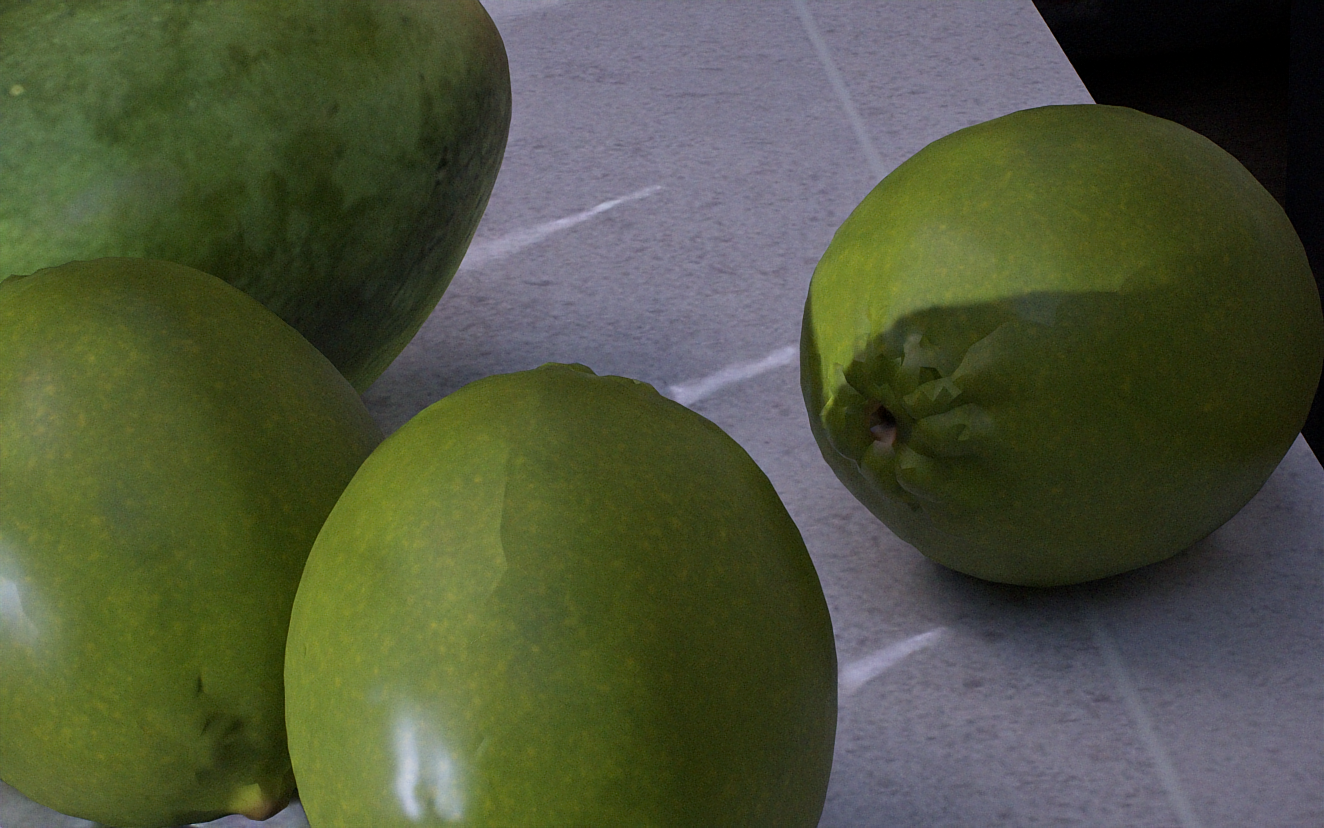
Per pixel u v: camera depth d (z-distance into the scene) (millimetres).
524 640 377
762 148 603
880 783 443
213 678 413
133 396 418
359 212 484
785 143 604
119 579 411
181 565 412
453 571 381
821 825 436
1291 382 460
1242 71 2342
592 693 376
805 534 495
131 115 467
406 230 491
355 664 383
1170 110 2295
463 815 376
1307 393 467
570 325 551
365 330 495
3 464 417
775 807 389
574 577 380
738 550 391
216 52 474
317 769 388
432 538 384
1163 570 483
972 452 447
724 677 384
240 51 475
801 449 515
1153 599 477
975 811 437
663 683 379
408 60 489
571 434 393
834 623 475
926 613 476
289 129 476
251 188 473
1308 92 1044
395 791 379
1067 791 440
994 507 451
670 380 535
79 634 411
